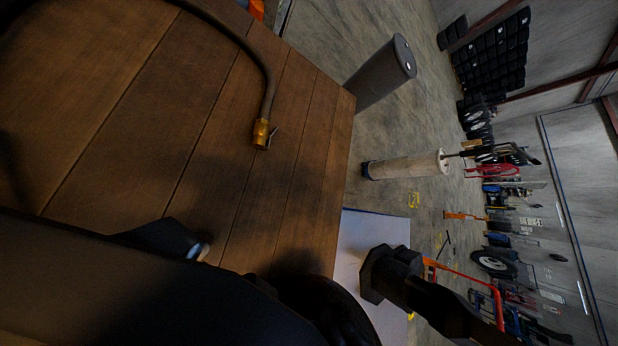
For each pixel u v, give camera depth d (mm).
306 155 192
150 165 106
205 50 135
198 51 132
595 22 5891
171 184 111
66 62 89
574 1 5414
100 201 91
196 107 126
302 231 176
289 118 183
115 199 95
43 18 86
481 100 6525
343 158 237
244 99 152
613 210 7840
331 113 232
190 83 126
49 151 83
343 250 303
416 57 3770
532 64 7723
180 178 115
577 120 9490
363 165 1710
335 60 1672
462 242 4606
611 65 7203
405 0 3744
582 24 5994
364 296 314
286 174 171
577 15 5759
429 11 5635
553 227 9138
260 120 143
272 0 333
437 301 258
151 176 105
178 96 120
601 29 6073
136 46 108
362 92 1243
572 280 8213
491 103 9802
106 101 97
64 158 85
